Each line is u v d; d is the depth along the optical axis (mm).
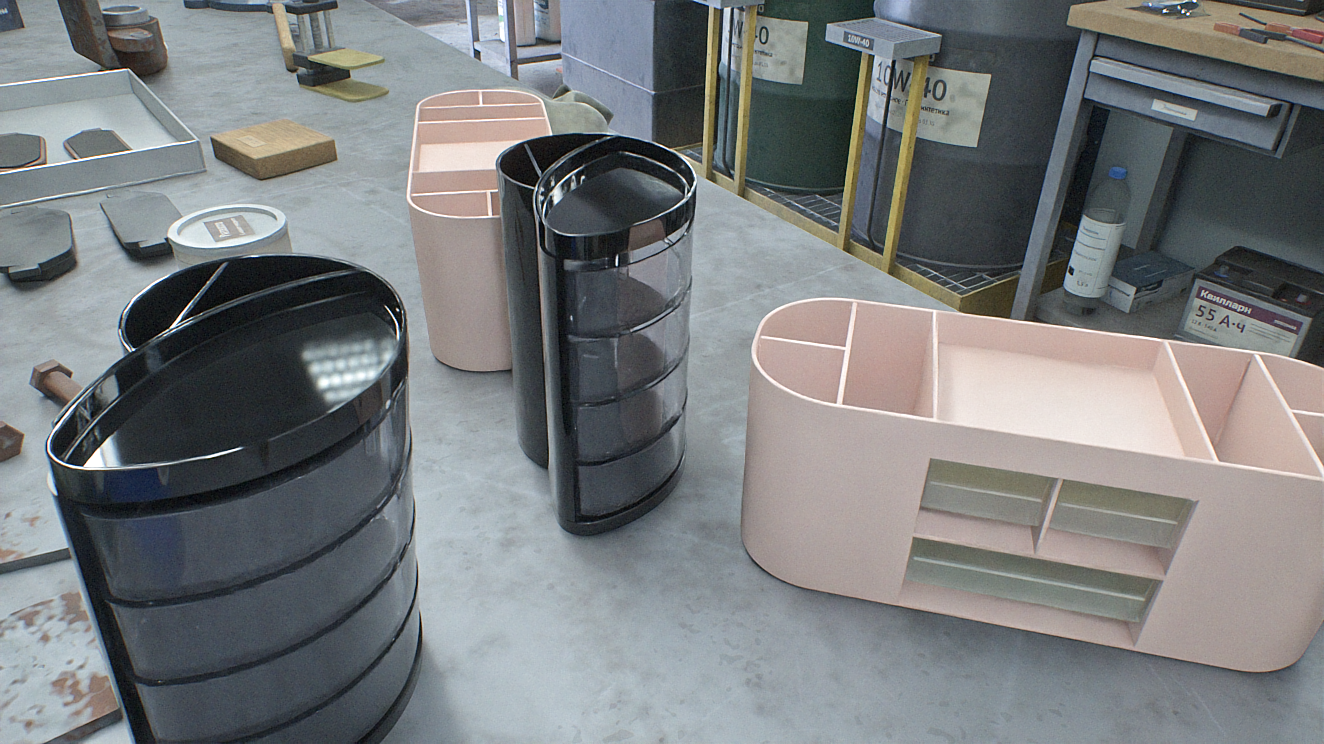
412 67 1191
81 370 571
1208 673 391
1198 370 422
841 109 2729
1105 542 391
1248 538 356
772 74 2712
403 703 364
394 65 1198
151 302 311
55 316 627
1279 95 1666
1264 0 1908
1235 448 416
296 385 288
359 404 274
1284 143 1696
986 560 442
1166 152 2361
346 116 1012
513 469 498
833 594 425
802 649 398
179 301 324
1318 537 349
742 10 2705
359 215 783
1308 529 348
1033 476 407
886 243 2407
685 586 428
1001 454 362
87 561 265
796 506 403
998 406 400
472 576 430
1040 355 437
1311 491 339
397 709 359
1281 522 349
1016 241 2388
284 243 652
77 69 1149
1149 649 397
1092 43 1923
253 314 314
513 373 489
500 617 409
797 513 405
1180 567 370
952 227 2367
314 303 330
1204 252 2423
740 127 2774
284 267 343
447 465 499
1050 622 409
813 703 374
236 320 310
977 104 2198
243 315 311
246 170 855
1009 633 408
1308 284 1986
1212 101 1733
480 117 707
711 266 714
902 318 444
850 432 374
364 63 1049
